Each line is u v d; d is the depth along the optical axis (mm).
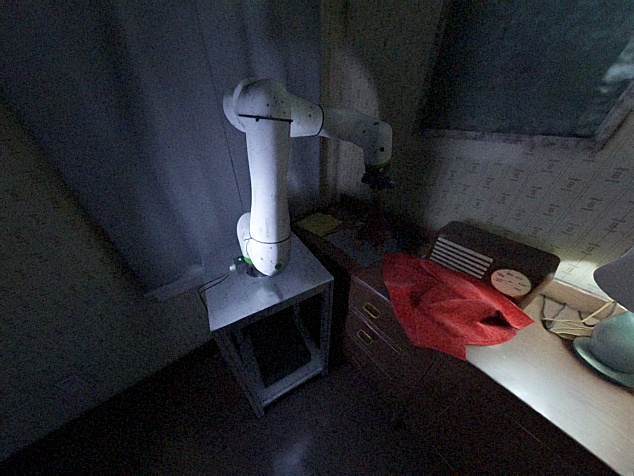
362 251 974
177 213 859
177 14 622
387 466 994
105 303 909
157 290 977
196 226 891
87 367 984
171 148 726
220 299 732
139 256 832
